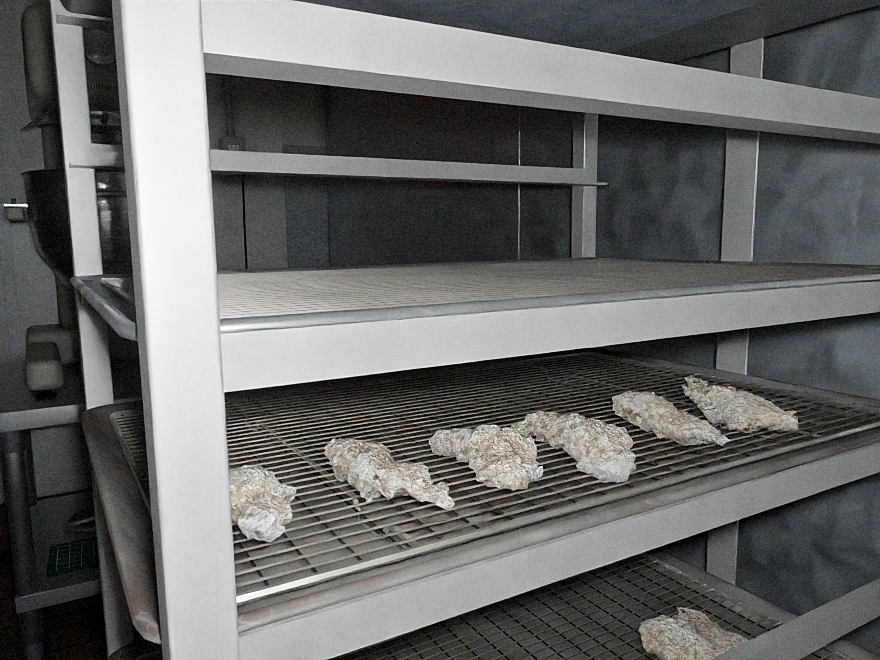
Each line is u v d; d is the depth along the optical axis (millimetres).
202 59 229
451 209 1657
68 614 1649
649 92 363
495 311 331
